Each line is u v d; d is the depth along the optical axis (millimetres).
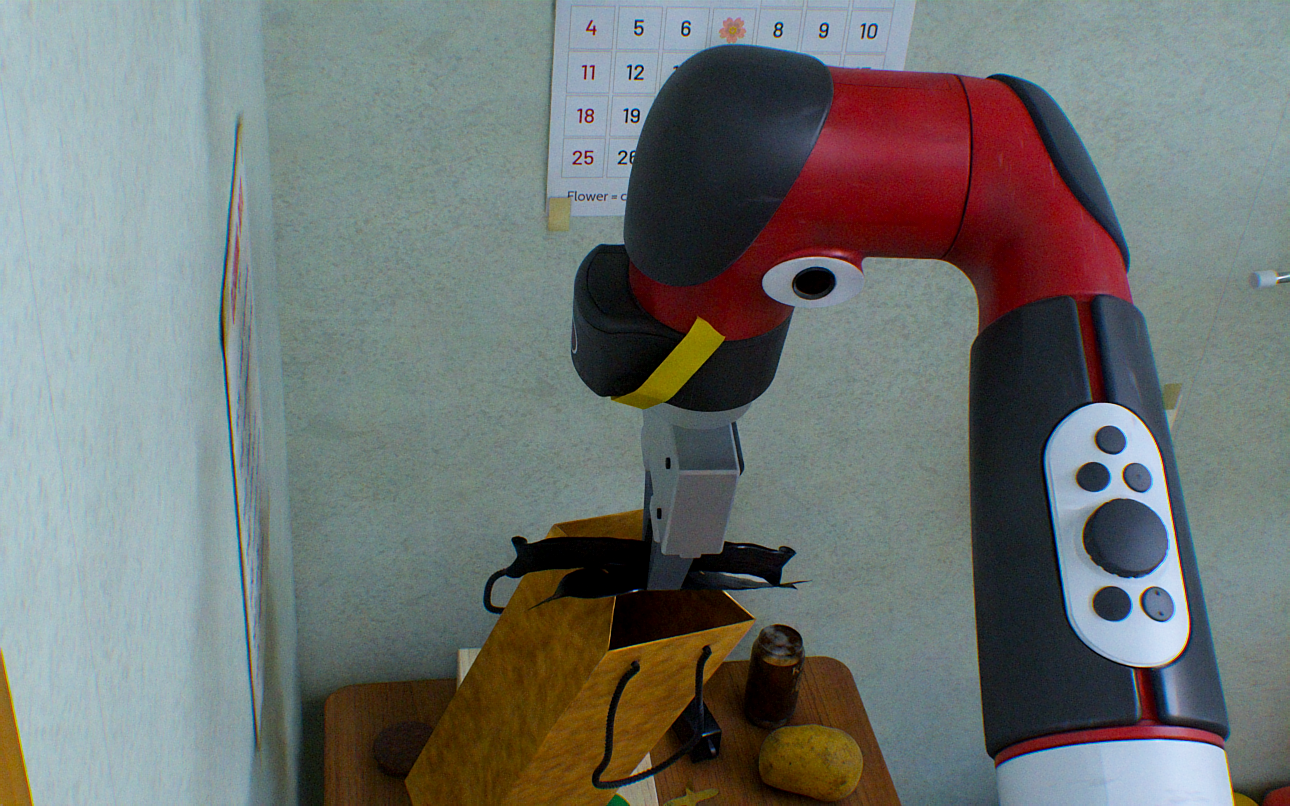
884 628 1753
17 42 300
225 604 740
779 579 973
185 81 623
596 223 1400
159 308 515
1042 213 689
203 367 664
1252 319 1588
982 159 696
